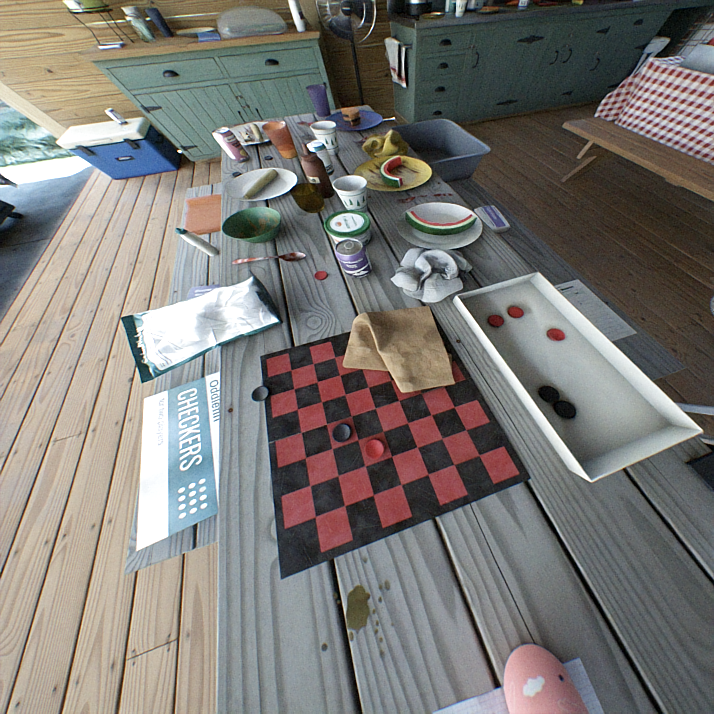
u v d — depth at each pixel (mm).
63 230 1769
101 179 2174
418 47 1817
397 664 255
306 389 417
